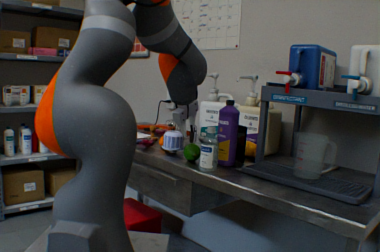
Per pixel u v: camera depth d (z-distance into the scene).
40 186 2.642
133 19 0.731
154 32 0.880
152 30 0.874
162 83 2.205
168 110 2.174
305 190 0.962
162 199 1.296
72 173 2.864
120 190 0.695
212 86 1.874
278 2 1.513
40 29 2.563
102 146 0.631
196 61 0.994
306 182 1.048
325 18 1.344
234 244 1.812
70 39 2.768
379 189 0.911
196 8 1.923
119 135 0.643
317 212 0.808
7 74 2.629
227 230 1.847
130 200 2.113
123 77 2.563
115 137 0.639
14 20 2.586
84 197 0.648
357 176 1.168
